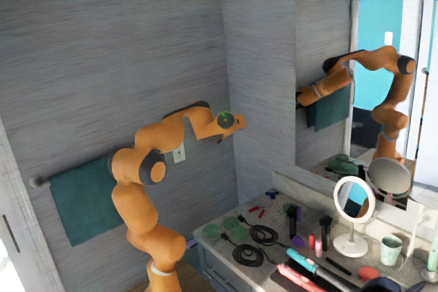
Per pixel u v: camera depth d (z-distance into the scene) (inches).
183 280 64.87
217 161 86.05
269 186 81.95
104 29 61.57
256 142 80.27
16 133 57.88
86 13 59.09
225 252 62.65
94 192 64.93
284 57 65.71
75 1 57.53
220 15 74.78
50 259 66.90
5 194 61.04
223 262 62.25
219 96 80.69
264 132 76.97
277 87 69.55
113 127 67.59
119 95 66.51
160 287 56.17
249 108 78.23
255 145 80.92
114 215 68.73
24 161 59.85
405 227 57.69
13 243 64.15
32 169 61.01
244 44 72.84
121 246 76.44
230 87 81.04
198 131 58.97
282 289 54.46
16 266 65.62
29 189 61.64
